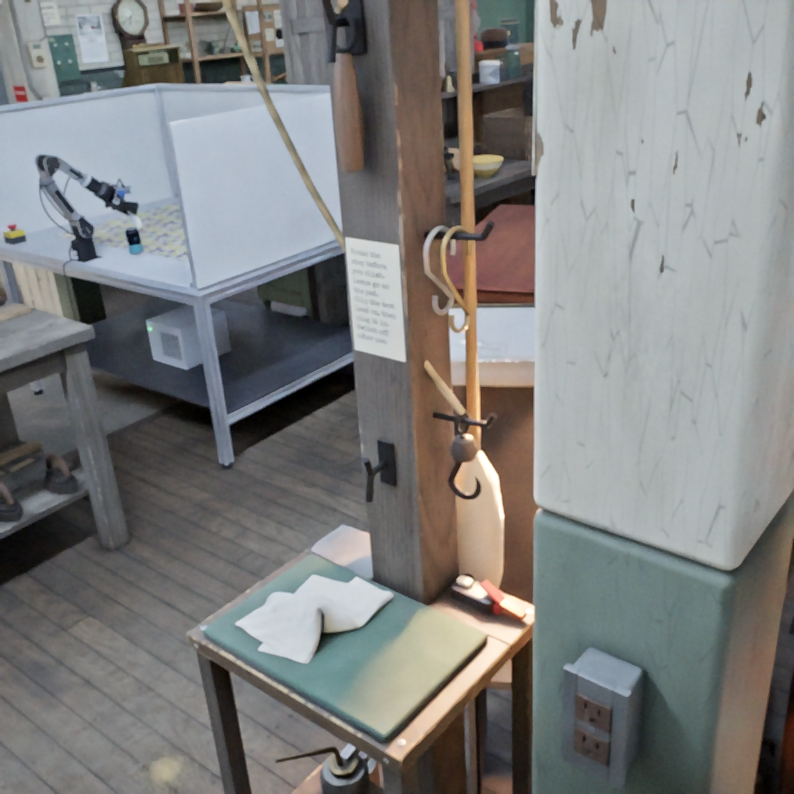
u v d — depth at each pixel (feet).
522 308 5.365
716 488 2.104
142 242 12.223
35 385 13.633
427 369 3.292
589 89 1.938
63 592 8.963
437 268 3.217
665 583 2.303
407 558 3.646
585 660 2.495
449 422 3.519
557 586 2.554
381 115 2.884
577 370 2.232
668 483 2.184
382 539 3.705
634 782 2.650
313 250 11.419
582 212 2.060
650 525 2.265
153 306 14.987
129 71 18.831
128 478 11.076
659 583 2.316
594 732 2.478
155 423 12.506
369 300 3.231
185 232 9.779
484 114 16.941
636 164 1.933
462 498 3.476
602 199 2.015
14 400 13.586
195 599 8.718
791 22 1.644
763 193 1.785
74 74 23.896
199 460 11.397
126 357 12.843
